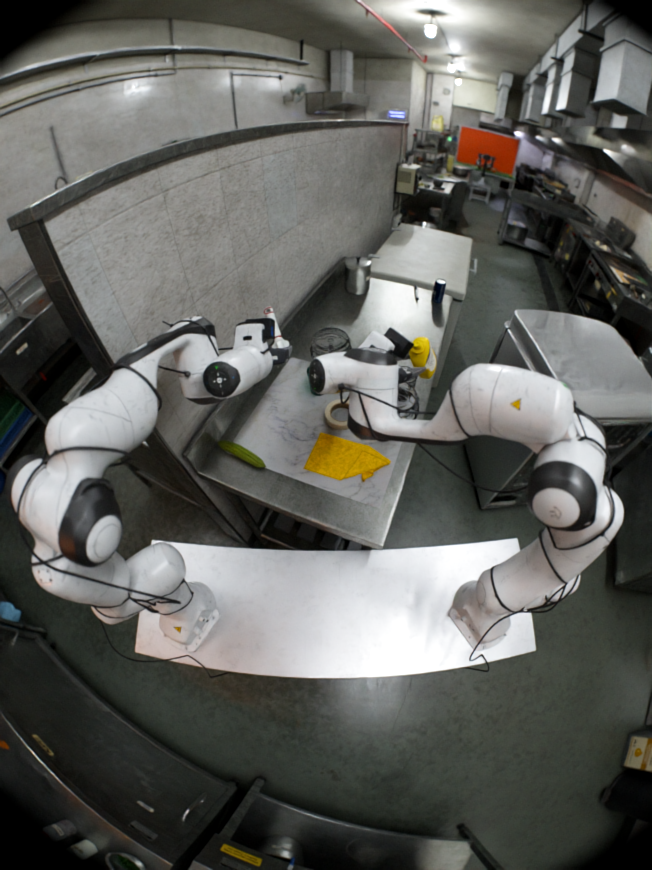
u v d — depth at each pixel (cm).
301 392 114.5
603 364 113.8
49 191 160.8
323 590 88.0
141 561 54.7
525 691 114.2
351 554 94.7
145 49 128.9
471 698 116.0
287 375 119.6
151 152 40.8
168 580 55.8
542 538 48.7
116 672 115.2
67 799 26.4
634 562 121.9
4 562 138.5
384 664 75.0
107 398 37.4
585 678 111.8
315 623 82.2
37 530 28.3
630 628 123.4
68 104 119.4
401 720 111.9
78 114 135.9
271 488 92.6
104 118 163.0
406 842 58.4
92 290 45.2
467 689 119.1
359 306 147.7
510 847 53.5
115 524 33.9
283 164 82.2
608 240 293.5
